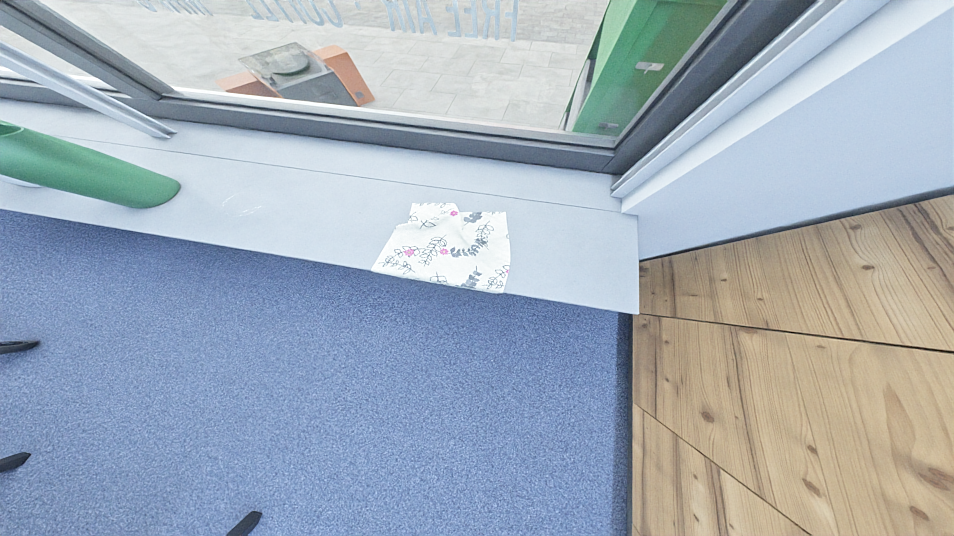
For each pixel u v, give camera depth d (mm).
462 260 383
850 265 289
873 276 269
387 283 830
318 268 855
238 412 661
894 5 144
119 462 612
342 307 792
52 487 590
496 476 601
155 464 610
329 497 583
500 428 645
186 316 778
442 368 710
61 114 550
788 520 282
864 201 285
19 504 577
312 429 644
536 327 764
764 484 311
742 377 369
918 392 223
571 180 461
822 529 256
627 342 744
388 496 584
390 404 669
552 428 645
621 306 351
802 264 334
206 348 735
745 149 236
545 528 559
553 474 603
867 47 151
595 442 632
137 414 658
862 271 278
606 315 781
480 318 776
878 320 257
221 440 633
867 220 285
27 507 574
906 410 227
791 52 179
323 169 474
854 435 252
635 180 378
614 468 608
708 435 395
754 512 313
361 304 796
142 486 591
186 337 749
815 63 178
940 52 140
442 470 606
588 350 733
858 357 263
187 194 445
